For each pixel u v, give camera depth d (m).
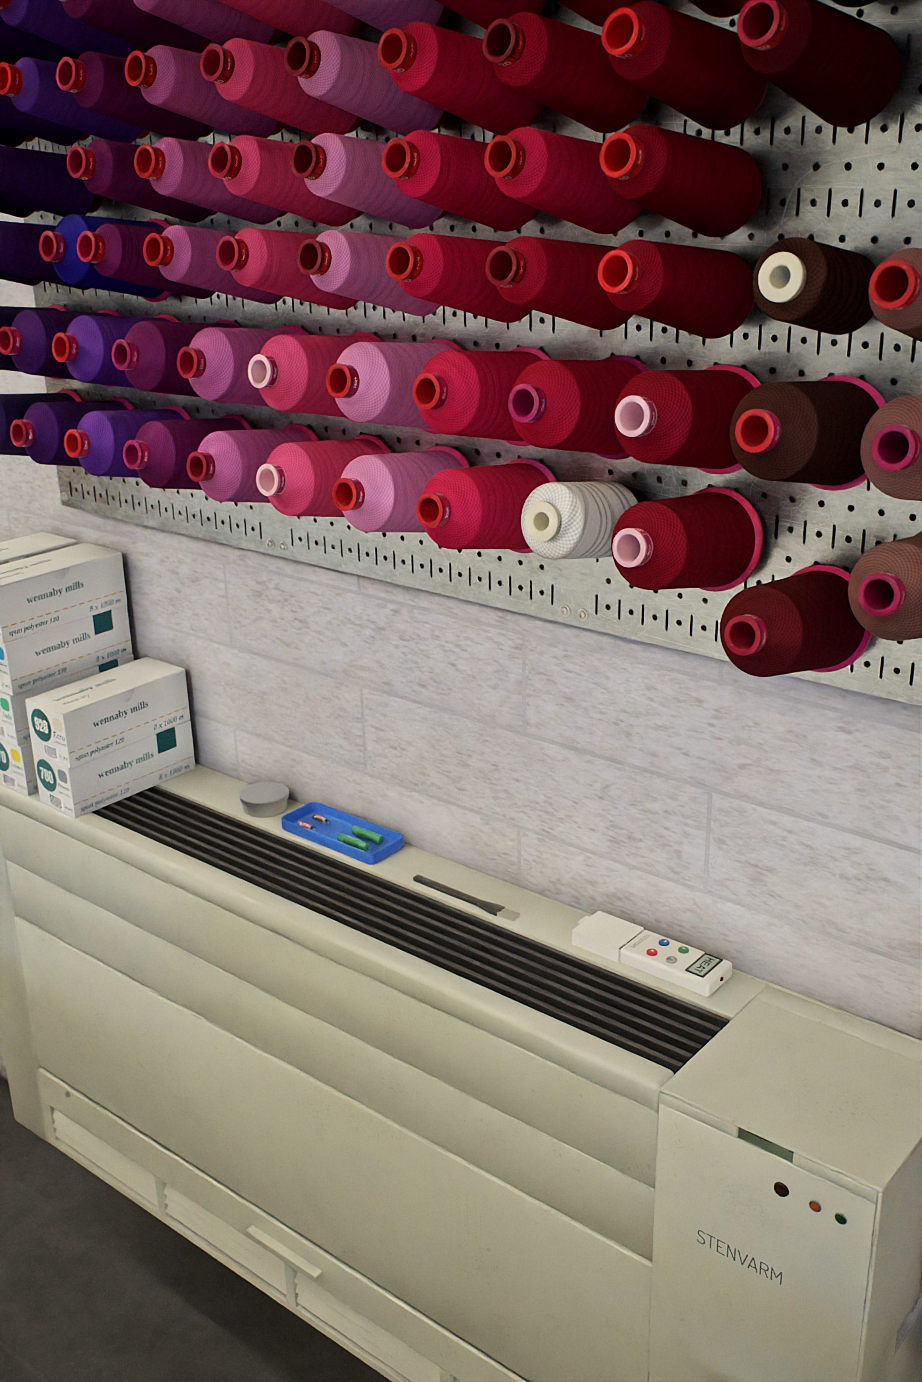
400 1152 1.443
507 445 1.296
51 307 1.665
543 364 1.101
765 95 1.038
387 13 1.133
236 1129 1.641
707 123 1.017
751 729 1.243
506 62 0.976
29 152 1.466
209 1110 1.668
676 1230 1.212
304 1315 1.668
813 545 1.126
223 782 1.751
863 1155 1.089
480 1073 1.321
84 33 1.364
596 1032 1.251
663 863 1.357
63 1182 2.243
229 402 1.375
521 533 1.242
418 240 1.097
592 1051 1.220
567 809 1.416
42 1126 1.978
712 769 1.284
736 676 1.237
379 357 1.209
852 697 1.169
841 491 1.096
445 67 1.045
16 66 1.335
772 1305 1.165
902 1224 1.121
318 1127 1.527
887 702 1.150
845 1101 1.150
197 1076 1.661
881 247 1.018
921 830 1.164
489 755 1.463
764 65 0.873
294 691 1.638
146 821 1.654
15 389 1.816
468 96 1.078
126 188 1.327
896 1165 1.078
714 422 1.052
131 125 1.424
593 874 1.420
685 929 1.364
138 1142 1.805
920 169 0.983
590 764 1.378
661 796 1.333
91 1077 1.839
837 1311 1.121
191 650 1.744
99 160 1.303
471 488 1.187
